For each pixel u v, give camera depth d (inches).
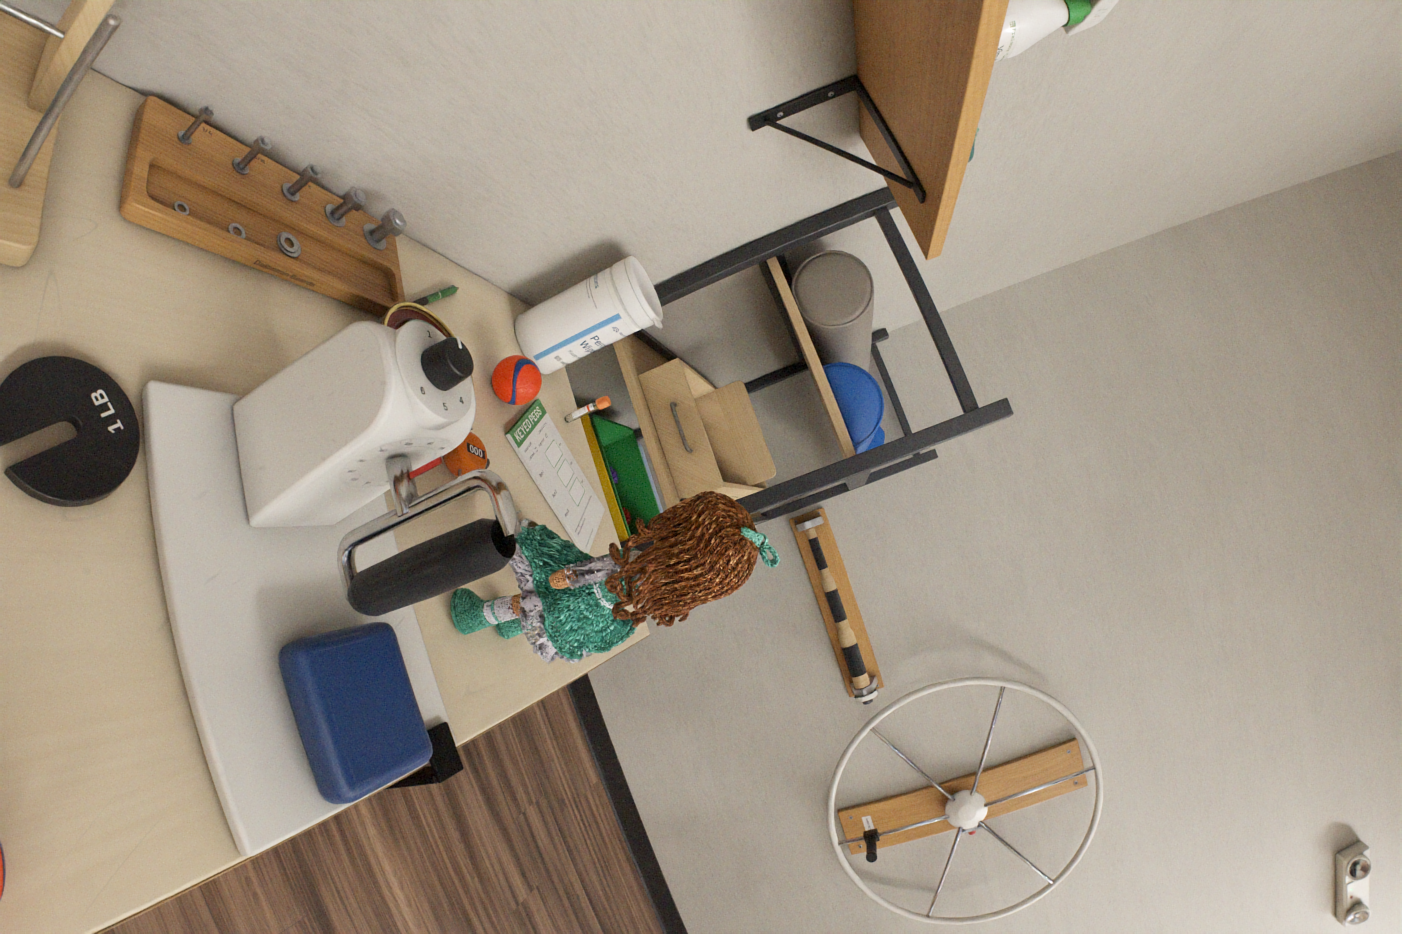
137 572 9.66
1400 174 46.36
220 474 12.04
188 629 10.01
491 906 50.16
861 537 70.40
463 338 26.77
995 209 42.60
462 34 15.63
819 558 67.54
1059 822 61.12
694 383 47.03
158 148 11.41
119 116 10.75
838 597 66.85
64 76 7.62
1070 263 63.44
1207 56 24.91
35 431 7.98
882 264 48.04
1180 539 58.62
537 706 72.51
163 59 11.07
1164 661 58.49
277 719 11.32
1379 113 34.37
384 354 11.12
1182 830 55.77
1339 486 51.40
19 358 7.84
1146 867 56.82
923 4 13.65
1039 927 60.47
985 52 12.66
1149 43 23.51
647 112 22.64
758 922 71.79
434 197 23.02
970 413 32.99
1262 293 55.22
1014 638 64.46
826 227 35.82
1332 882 46.82
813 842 70.29
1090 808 60.03
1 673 6.25
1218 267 57.21
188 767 9.21
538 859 59.86
